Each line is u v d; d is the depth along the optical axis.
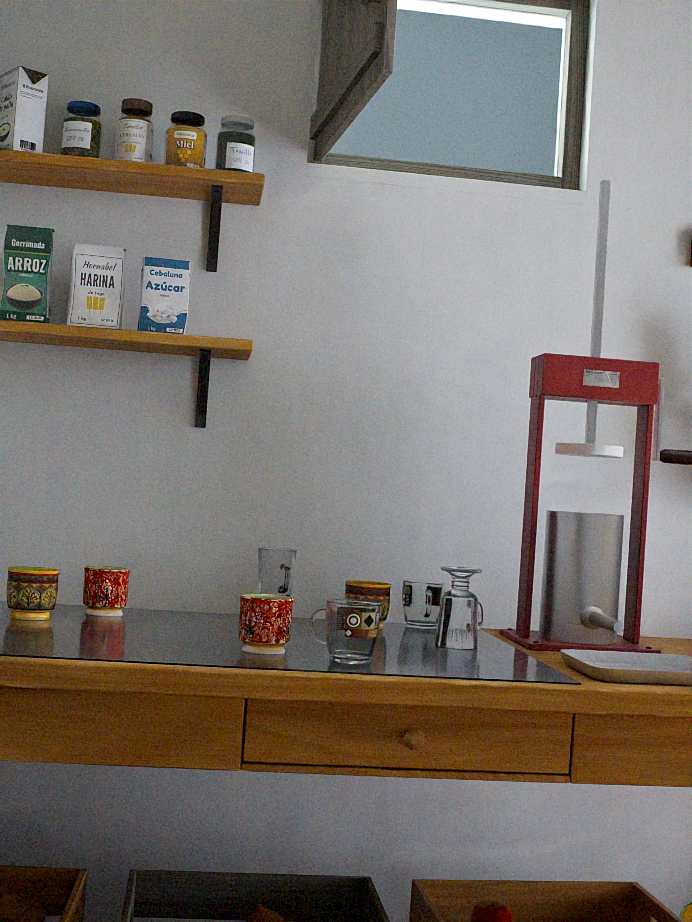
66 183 2.343
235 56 2.434
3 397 2.366
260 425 2.427
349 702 1.703
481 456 2.482
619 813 2.504
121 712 1.709
